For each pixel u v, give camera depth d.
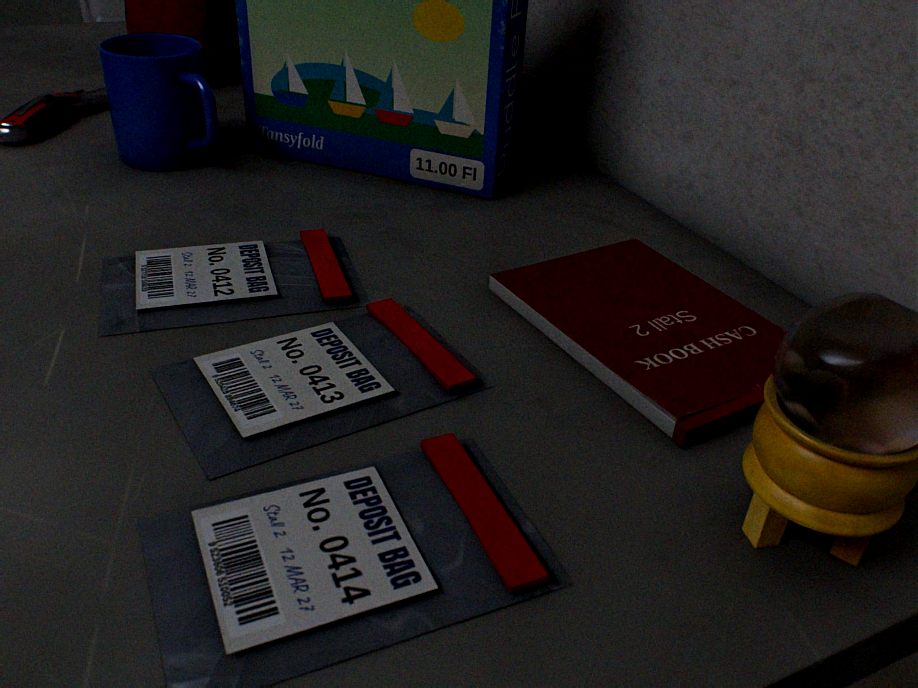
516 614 0.343
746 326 0.527
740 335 0.517
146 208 0.650
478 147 0.681
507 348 0.511
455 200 0.698
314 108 0.719
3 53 0.988
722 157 0.633
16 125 0.736
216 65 0.915
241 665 0.311
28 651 0.315
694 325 0.524
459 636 0.332
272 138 0.750
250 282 0.543
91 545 0.361
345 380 0.458
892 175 0.508
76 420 0.431
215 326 0.513
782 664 0.330
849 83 0.522
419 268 0.592
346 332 0.504
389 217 0.662
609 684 0.318
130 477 0.398
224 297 0.525
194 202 0.665
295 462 0.413
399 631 0.330
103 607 0.334
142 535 0.366
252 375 0.457
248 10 0.696
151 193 0.674
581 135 0.795
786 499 0.357
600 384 0.485
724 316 0.536
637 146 0.722
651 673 0.323
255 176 0.717
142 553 0.359
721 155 0.634
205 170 0.721
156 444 0.418
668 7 0.653
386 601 0.333
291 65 0.707
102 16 1.184
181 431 0.428
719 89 0.622
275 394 0.444
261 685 0.308
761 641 0.339
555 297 0.544
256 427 0.420
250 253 0.577
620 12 0.706
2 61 0.960
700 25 0.626
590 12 0.744
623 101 0.727
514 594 0.349
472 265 0.601
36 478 0.393
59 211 0.637
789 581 0.366
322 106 0.715
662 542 0.382
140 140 0.696
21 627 0.324
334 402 0.441
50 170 0.702
